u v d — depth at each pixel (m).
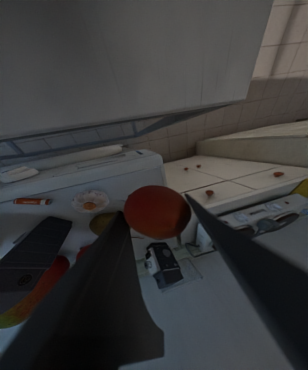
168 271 0.309
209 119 0.962
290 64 0.859
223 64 0.112
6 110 0.095
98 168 0.191
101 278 0.053
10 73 0.084
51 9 0.073
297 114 1.160
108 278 0.056
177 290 0.405
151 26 0.087
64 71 0.090
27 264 0.137
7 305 0.121
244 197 0.359
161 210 0.057
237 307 0.342
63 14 0.075
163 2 0.082
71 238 0.272
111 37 0.085
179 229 0.059
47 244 0.169
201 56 0.105
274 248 0.473
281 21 0.698
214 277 0.420
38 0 0.070
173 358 0.284
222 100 0.133
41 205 0.197
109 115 0.115
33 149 0.782
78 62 0.089
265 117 1.088
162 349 0.066
